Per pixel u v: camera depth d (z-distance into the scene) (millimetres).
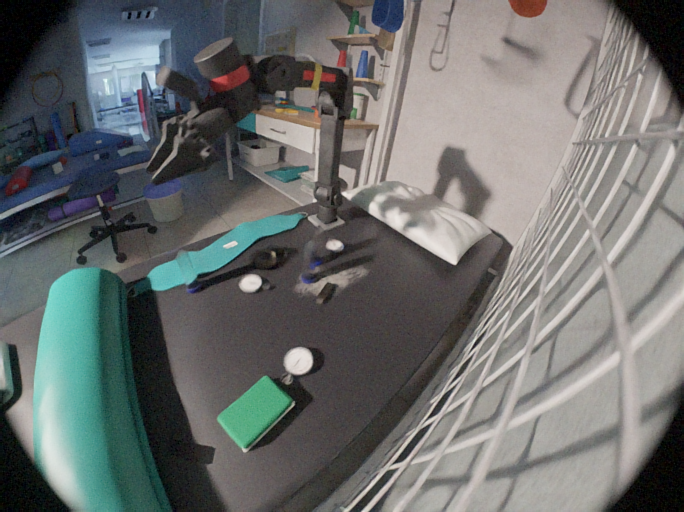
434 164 1254
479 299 1204
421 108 1168
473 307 1269
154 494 173
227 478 239
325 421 329
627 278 155
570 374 173
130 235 1451
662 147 138
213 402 323
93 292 341
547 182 865
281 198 2138
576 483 76
